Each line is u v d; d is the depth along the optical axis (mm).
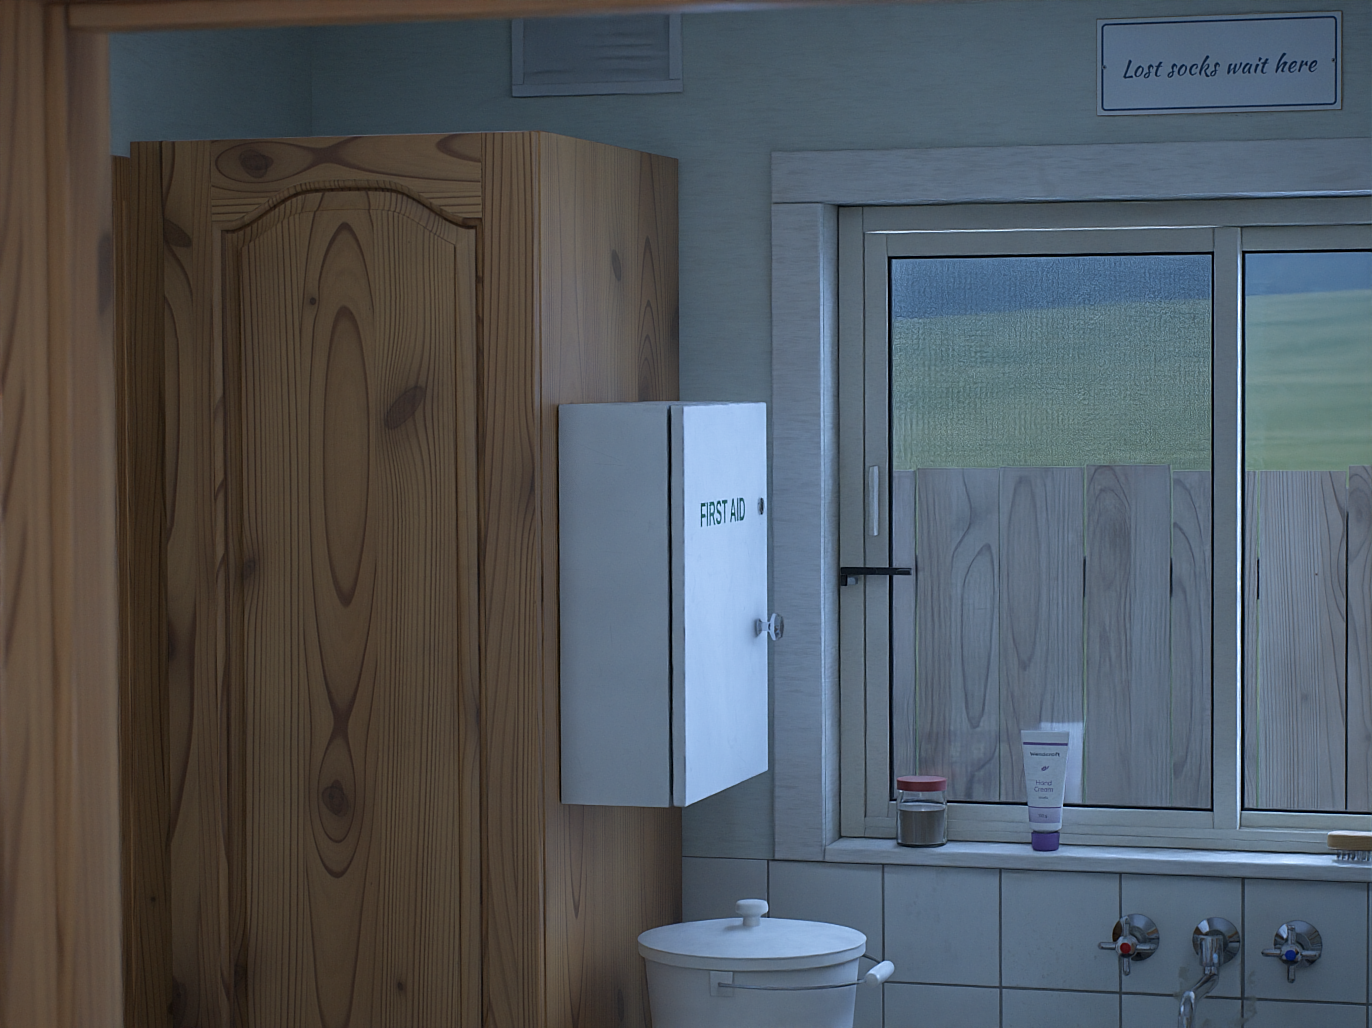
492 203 3776
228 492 3896
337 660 3853
